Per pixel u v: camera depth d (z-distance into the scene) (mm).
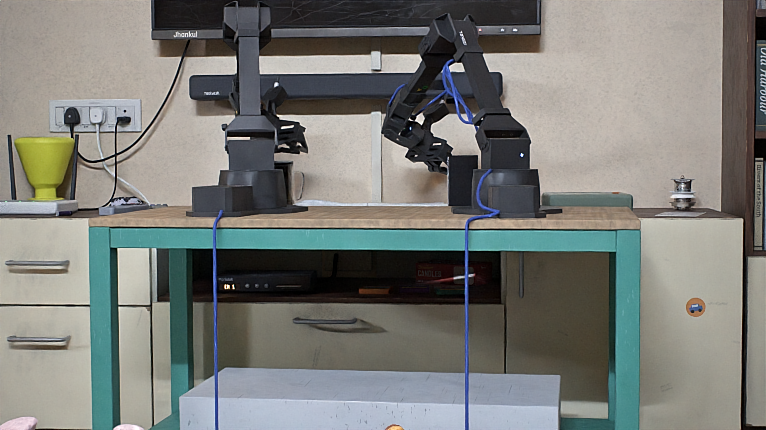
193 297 2742
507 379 2443
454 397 2270
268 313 2709
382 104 3112
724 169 3004
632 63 3052
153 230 2192
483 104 2353
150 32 3154
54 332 2754
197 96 3052
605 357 2650
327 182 3135
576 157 3077
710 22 3030
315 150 3133
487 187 2278
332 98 3033
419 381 2427
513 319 2663
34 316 2756
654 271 2631
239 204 2253
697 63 3038
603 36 3055
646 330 2639
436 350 2681
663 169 3060
